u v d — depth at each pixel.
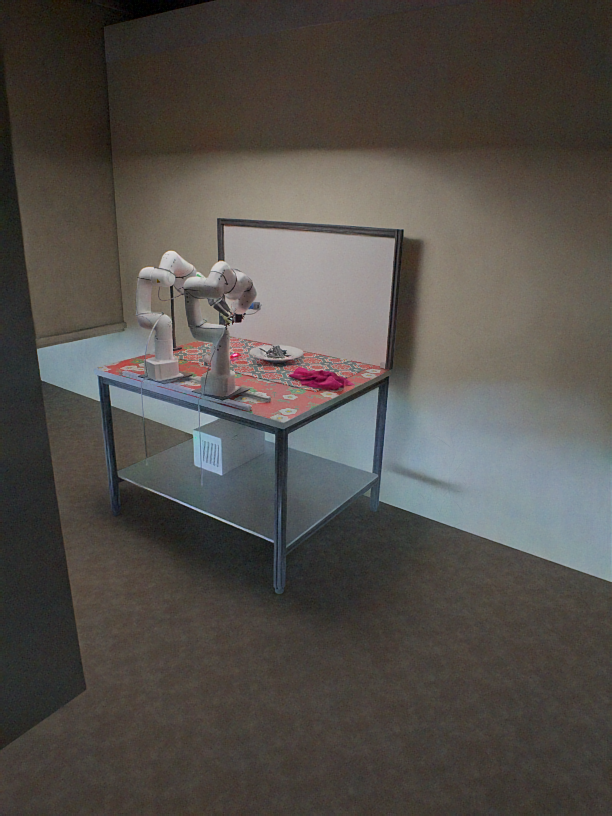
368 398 3.240
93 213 3.922
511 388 2.747
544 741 1.883
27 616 0.939
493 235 2.603
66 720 1.908
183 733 1.883
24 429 0.862
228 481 3.054
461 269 2.733
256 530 2.621
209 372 2.504
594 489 2.641
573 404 2.597
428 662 2.211
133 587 2.580
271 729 1.910
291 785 1.723
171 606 2.471
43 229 3.662
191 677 2.108
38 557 0.932
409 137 2.704
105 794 1.671
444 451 3.049
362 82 2.762
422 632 2.366
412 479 3.213
